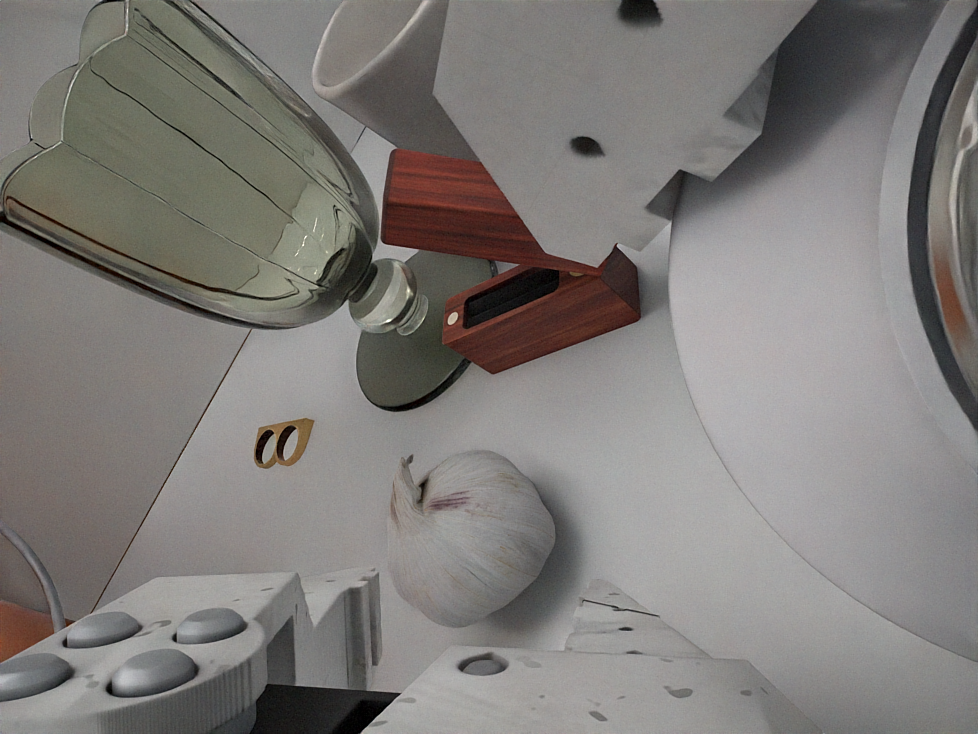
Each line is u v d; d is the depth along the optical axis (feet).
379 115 0.880
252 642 0.190
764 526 0.551
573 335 0.751
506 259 0.642
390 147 1.291
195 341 1.310
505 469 0.643
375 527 0.868
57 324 1.163
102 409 1.240
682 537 0.593
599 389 0.720
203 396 1.346
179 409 1.324
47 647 0.194
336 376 1.080
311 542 0.944
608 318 0.719
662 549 0.600
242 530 1.077
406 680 0.731
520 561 0.598
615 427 0.687
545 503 0.705
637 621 0.304
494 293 0.766
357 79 0.823
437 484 0.627
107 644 0.195
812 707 0.478
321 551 0.921
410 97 0.847
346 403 1.030
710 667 0.186
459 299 0.797
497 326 0.743
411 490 0.610
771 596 0.526
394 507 0.620
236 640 0.192
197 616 0.201
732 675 0.181
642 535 0.618
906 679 0.450
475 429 0.820
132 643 0.194
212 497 1.187
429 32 0.793
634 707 0.166
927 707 0.437
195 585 0.251
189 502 1.237
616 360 0.721
